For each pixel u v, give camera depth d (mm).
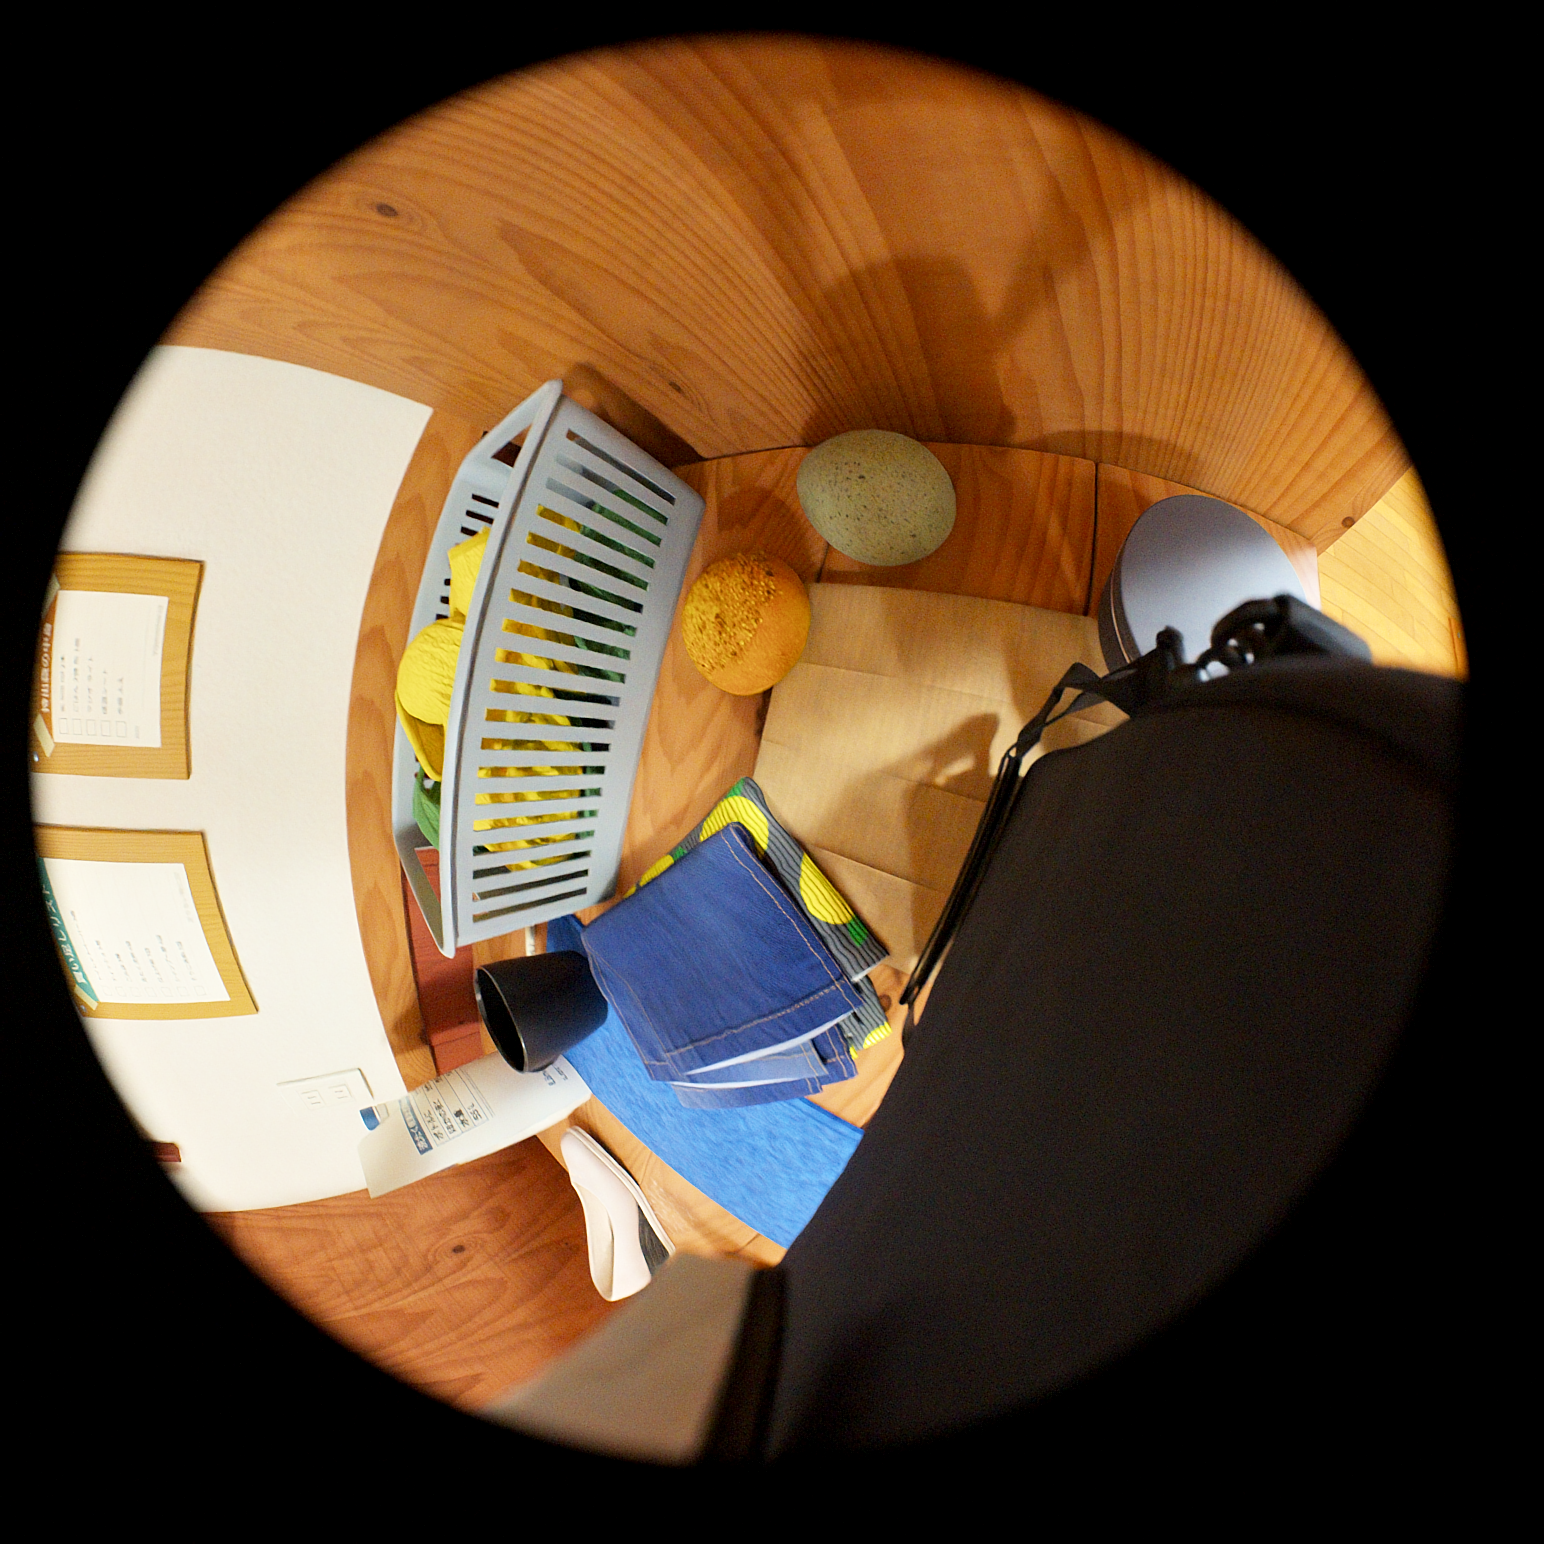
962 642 154
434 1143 177
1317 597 54
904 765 168
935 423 150
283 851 189
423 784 242
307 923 208
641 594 220
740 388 164
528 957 262
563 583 203
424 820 233
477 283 77
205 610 102
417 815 232
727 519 232
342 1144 193
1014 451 139
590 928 242
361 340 85
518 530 148
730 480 232
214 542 91
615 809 253
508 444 250
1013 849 77
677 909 204
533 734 189
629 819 270
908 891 164
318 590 178
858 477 125
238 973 136
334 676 209
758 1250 195
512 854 194
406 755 251
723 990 194
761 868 181
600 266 82
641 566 213
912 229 51
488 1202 303
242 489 95
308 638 183
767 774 205
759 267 82
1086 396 88
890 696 172
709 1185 221
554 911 228
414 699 191
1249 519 55
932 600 161
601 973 248
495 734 171
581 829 232
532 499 147
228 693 134
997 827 113
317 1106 176
